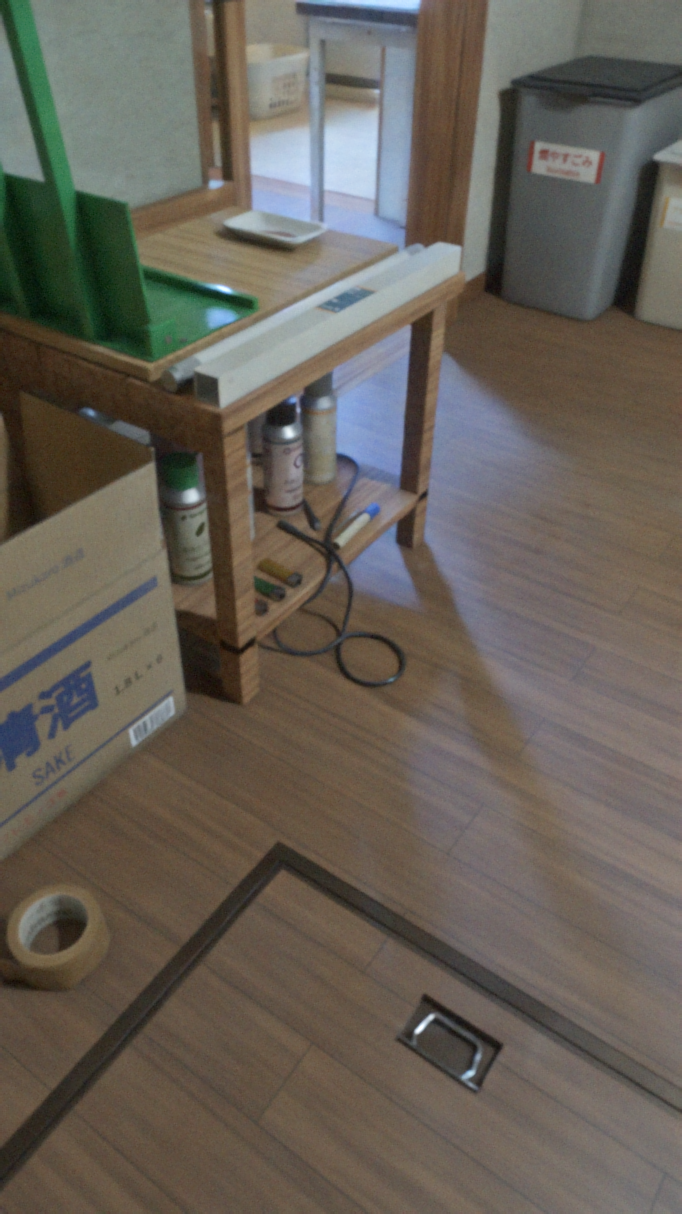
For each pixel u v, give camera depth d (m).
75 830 1.203
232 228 1.428
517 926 1.102
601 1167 0.899
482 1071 0.982
